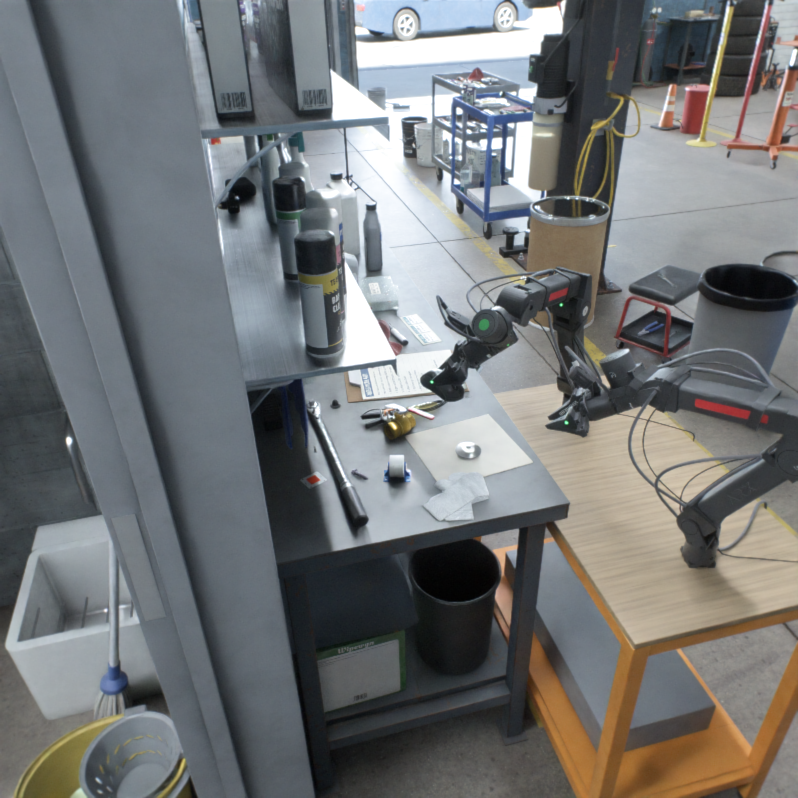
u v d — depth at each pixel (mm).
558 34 3836
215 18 888
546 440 1799
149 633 1123
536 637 2029
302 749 1397
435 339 2047
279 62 1014
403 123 7205
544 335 3925
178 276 830
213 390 922
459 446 1593
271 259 1541
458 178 6008
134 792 1681
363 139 8150
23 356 1940
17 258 774
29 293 797
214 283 846
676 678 1795
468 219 5649
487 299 4349
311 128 928
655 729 1716
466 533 1404
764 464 1226
